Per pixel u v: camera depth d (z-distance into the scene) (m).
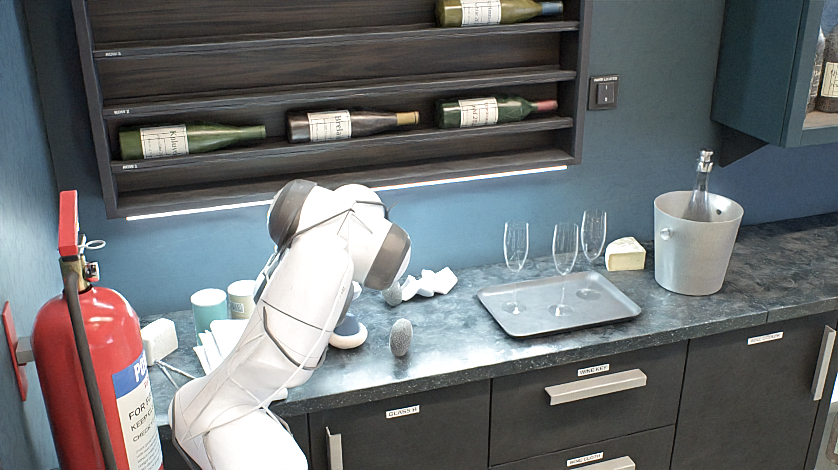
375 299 1.961
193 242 1.863
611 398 1.869
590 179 2.140
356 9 1.760
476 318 1.873
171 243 1.847
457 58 1.875
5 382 1.038
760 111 1.994
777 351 1.988
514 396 1.774
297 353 1.060
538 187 2.099
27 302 1.247
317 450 1.663
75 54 1.634
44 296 1.398
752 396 2.021
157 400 1.579
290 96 1.688
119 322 1.098
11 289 1.147
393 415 1.689
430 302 1.945
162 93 1.698
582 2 1.811
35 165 1.480
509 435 1.813
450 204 2.036
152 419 1.190
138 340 1.135
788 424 2.108
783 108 1.917
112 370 1.094
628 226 2.238
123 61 1.650
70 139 1.693
